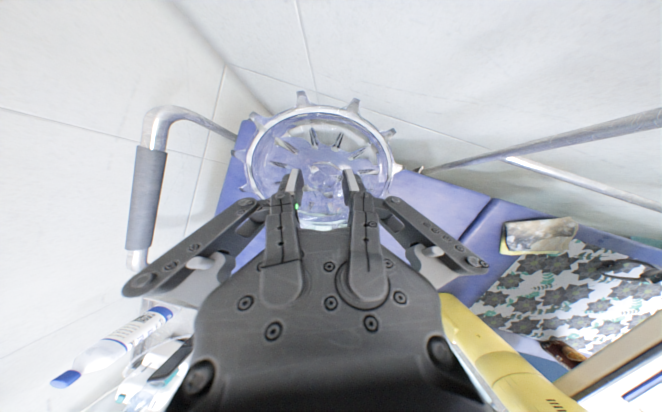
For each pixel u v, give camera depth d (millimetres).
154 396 357
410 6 160
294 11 198
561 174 210
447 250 56
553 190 504
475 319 305
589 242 334
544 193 552
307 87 348
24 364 276
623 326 392
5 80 159
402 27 180
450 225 335
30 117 179
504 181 552
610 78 170
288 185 85
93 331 359
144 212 235
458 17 157
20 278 227
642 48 141
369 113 378
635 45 141
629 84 170
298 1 185
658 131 212
